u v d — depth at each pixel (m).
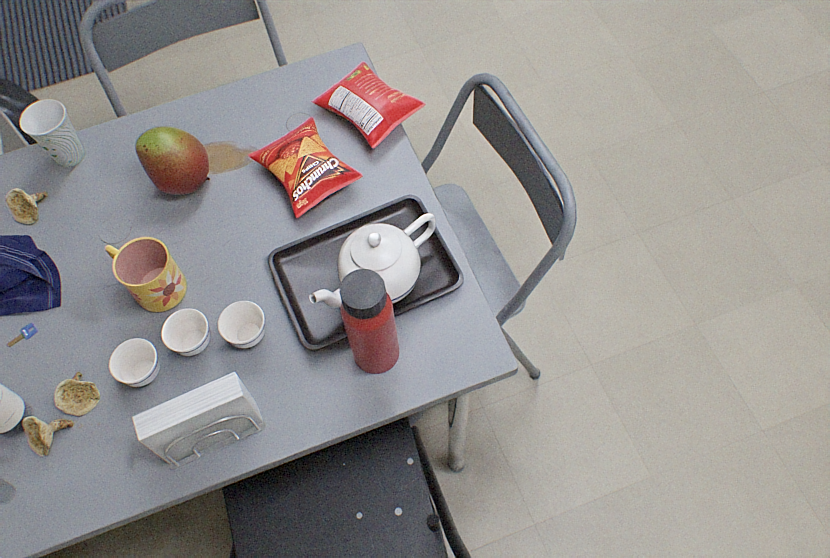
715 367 1.878
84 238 1.285
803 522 1.688
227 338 1.120
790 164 2.163
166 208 1.306
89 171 1.356
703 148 2.208
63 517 1.055
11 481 1.085
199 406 0.990
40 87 2.475
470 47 2.460
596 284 2.010
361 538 1.291
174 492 1.064
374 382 1.127
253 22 2.575
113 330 1.196
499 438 1.821
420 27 2.518
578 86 2.352
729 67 2.355
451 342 1.152
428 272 1.211
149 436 0.974
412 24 2.527
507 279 1.521
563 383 1.880
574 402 1.854
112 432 1.112
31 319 1.214
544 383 1.883
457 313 1.176
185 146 1.234
